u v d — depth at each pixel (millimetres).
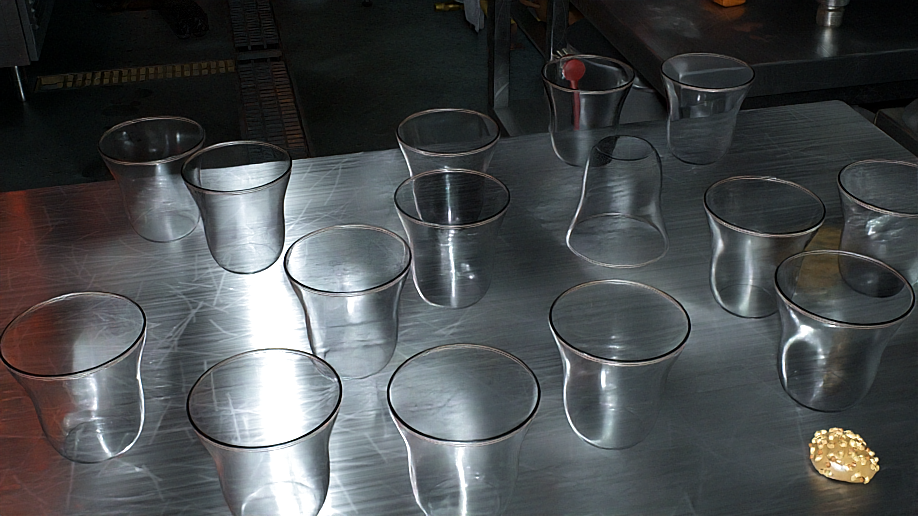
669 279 770
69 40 3111
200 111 2682
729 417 642
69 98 2757
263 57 3031
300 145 2533
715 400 656
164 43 3085
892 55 1306
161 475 604
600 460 612
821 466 598
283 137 2564
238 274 780
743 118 1001
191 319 733
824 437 606
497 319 730
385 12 3296
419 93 2768
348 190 888
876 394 660
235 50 3038
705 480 598
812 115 1006
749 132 976
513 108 2282
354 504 584
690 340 708
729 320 727
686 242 814
